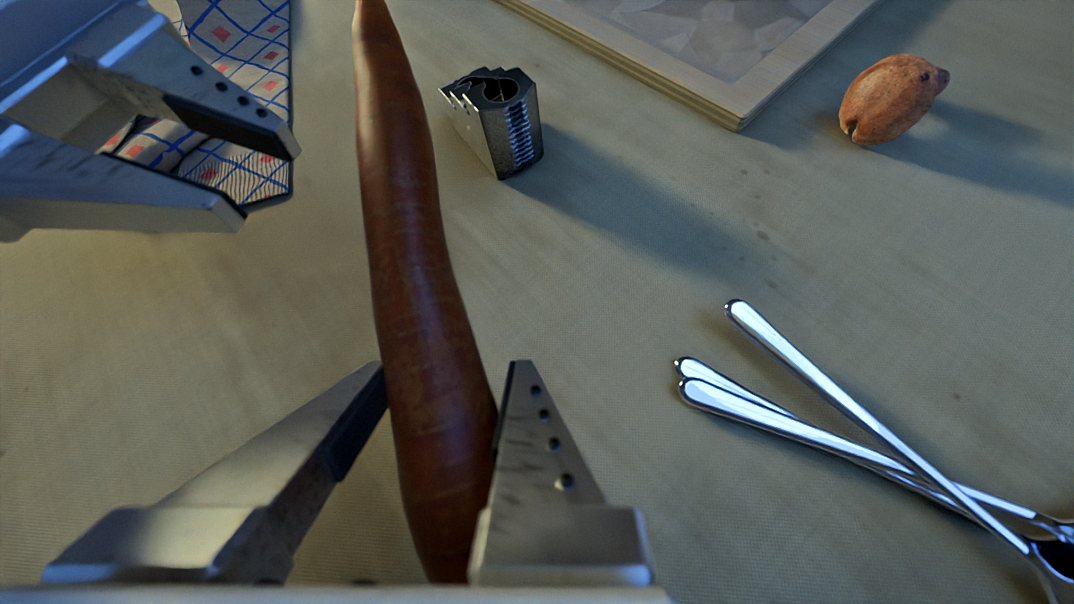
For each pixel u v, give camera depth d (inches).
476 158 8.36
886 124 7.07
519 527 2.22
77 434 6.33
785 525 5.05
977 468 5.16
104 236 8.20
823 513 5.07
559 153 8.24
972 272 6.37
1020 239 6.56
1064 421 5.32
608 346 6.29
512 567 2.02
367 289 7.12
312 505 2.90
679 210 7.36
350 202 8.08
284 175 8.47
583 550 2.09
